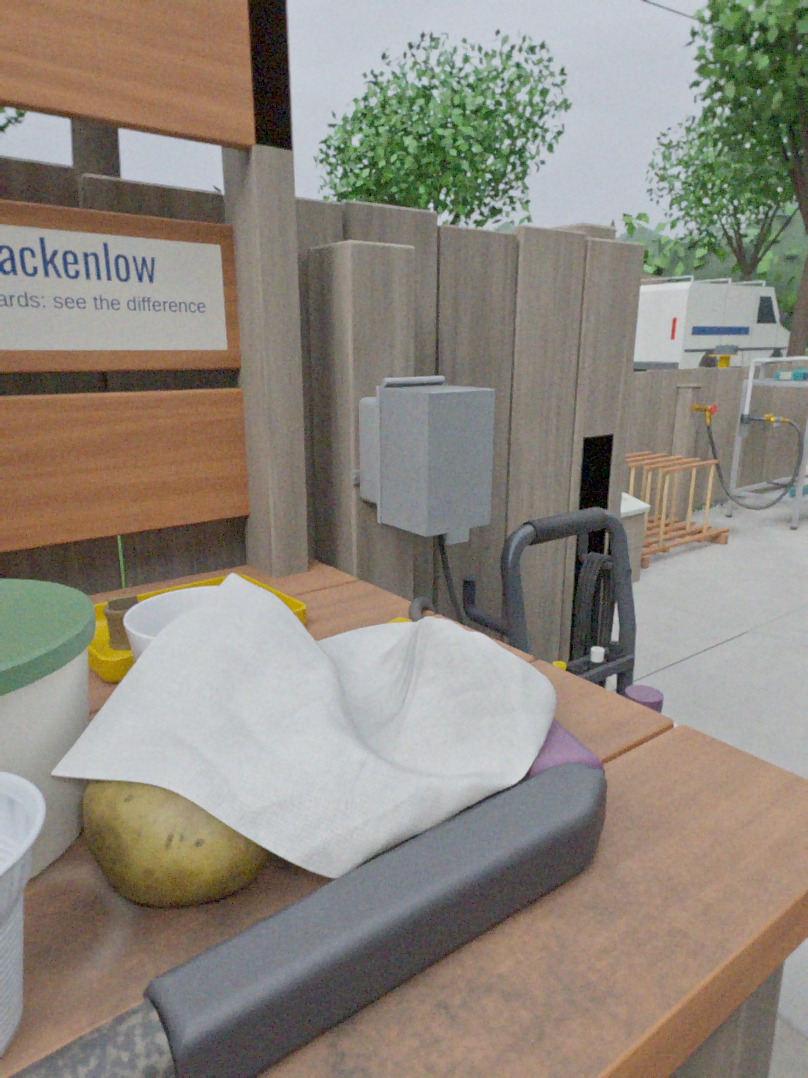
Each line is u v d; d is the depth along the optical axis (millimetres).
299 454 786
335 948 273
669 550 3794
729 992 321
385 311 814
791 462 5503
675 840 385
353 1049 273
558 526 958
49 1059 236
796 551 3965
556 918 333
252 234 715
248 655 396
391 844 331
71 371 683
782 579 3506
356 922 282
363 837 322
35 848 355
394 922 286
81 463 704
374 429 800
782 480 5018
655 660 2620
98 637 635
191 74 644
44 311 659
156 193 735
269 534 792
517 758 382
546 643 1270
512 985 300
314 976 266
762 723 2199
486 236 999
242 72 669
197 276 733
